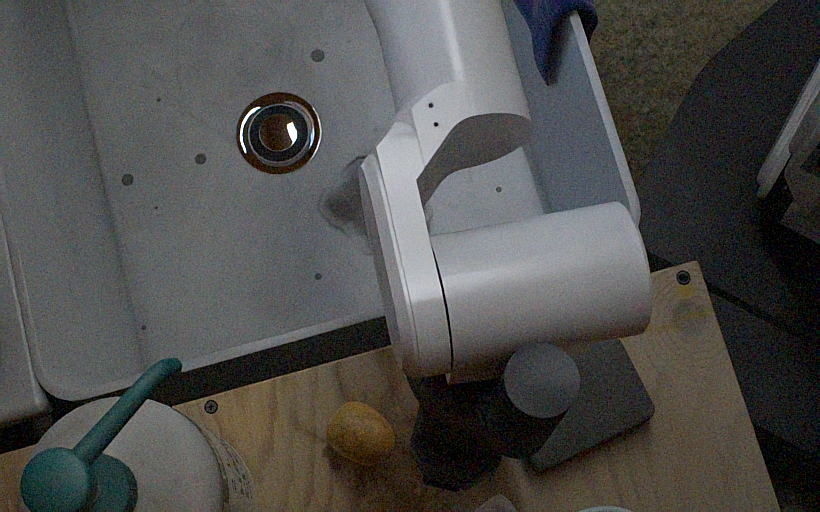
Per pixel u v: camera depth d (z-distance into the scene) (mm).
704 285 986
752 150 1763
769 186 1610
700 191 1754
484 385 676
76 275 1200
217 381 1137
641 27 1990
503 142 674
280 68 1416
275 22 1428
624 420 934
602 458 961
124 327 1312
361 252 1366
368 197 635
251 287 1364
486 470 790
